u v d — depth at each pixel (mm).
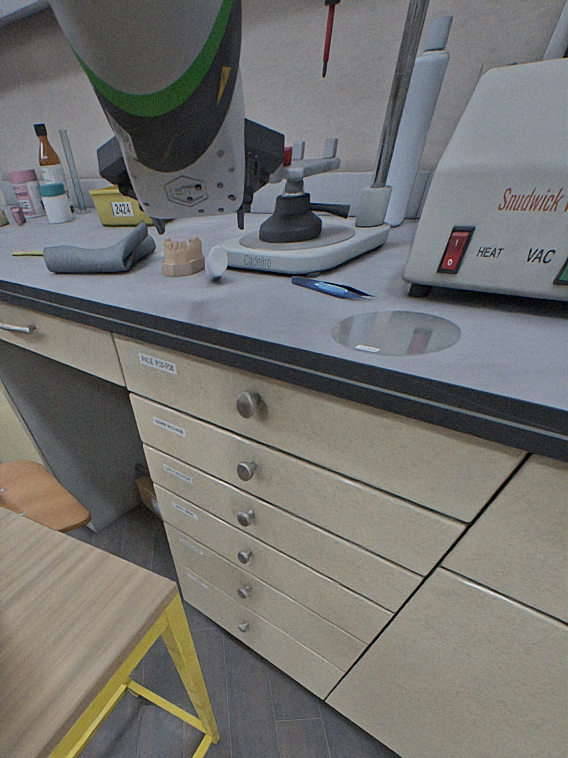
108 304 421
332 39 516
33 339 630
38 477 877
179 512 708
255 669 1058
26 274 548
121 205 709
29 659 243
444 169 283
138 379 506
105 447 1265
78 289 472
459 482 305
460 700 511
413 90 445
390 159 419
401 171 498
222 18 153
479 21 434
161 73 156
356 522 414
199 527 694
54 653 245
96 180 900
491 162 267
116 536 1448
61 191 805
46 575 289
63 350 588
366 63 511
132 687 912
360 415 324
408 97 452
